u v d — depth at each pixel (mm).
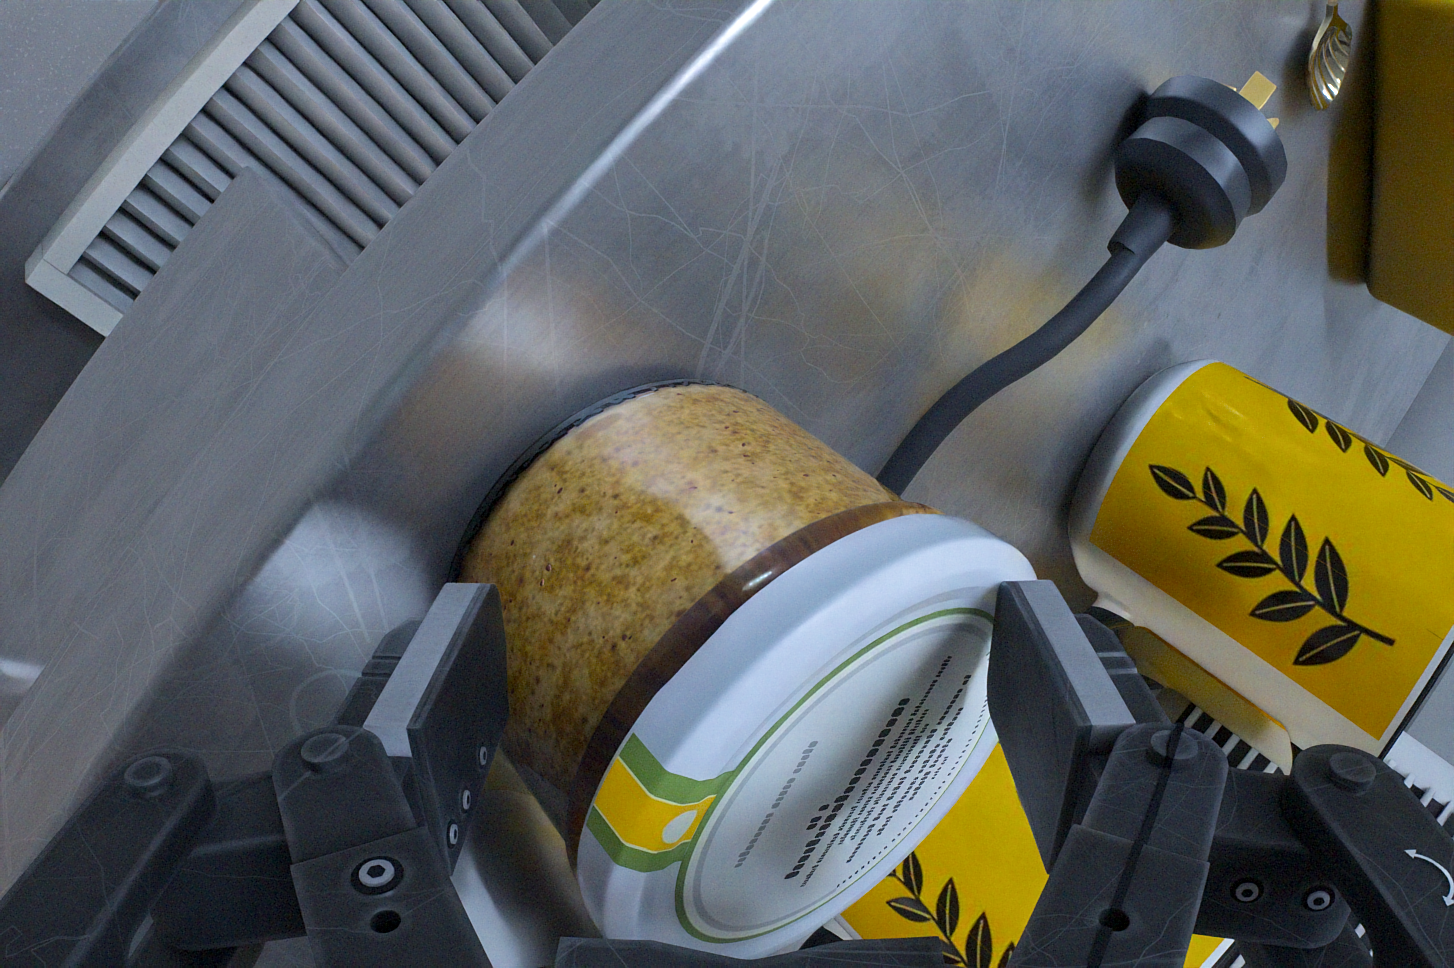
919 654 130
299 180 690
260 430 149
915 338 204
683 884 123
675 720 111
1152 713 106
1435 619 205
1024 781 118
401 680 108
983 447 244
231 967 89
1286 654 234
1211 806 83
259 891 89
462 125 747
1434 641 204
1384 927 68
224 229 254
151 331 249
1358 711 219
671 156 144
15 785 143
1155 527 261
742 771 117
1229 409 259
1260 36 234
